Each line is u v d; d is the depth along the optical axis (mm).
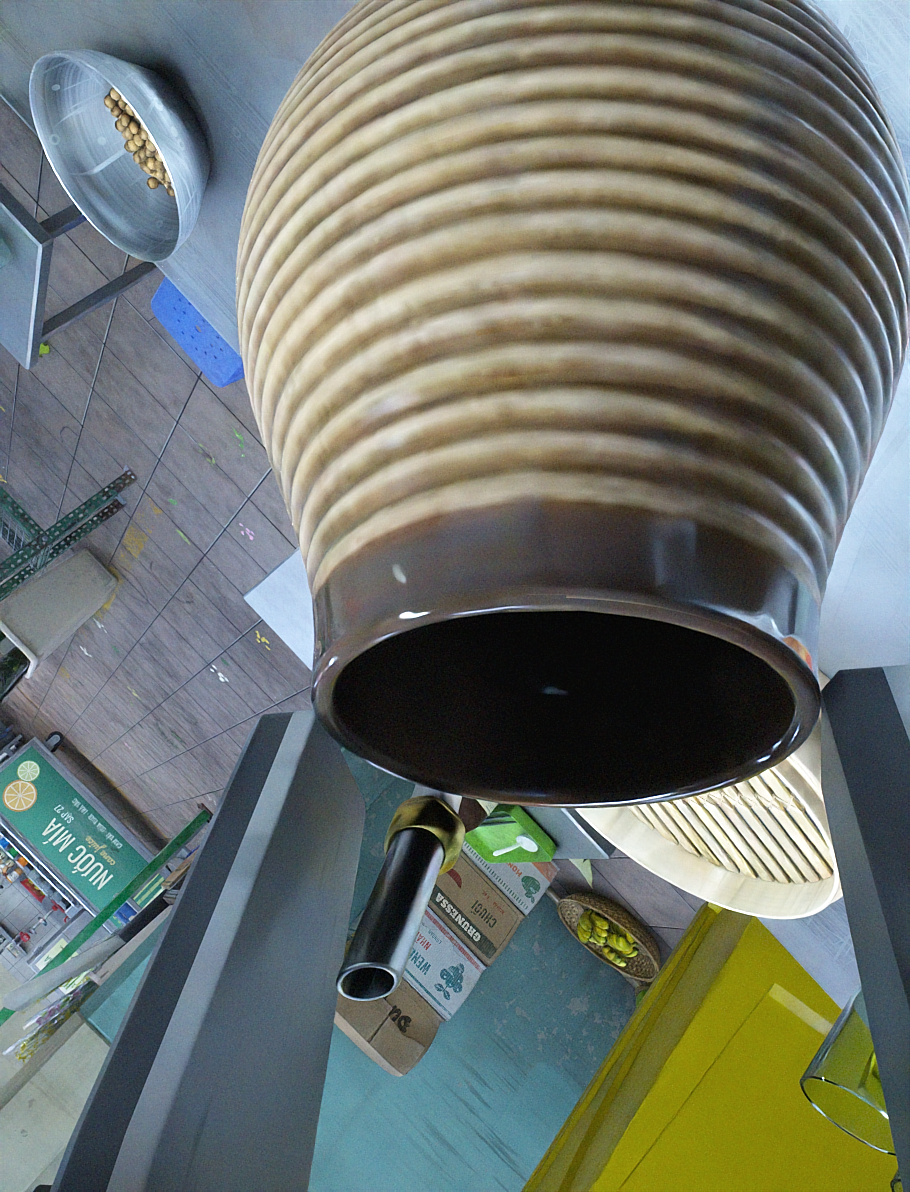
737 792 564
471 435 96
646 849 648
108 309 2679
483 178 100
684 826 626
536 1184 2073
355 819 124
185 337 1984
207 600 3704
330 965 111
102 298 2010
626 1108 1857
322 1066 106
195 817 6311
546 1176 2062
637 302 96
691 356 96
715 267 98
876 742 92
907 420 384
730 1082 1815
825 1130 1783
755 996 1888
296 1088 99
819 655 501
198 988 86
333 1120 2936
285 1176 95
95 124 572
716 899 613
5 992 9584
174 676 4712
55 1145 2591
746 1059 1841
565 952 3387
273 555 3045
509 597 88
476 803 1666
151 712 5524
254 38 473
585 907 3286
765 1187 1723
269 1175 91
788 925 701
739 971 1912
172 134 507
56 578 4141
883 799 87
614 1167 1702
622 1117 1835
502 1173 3098
